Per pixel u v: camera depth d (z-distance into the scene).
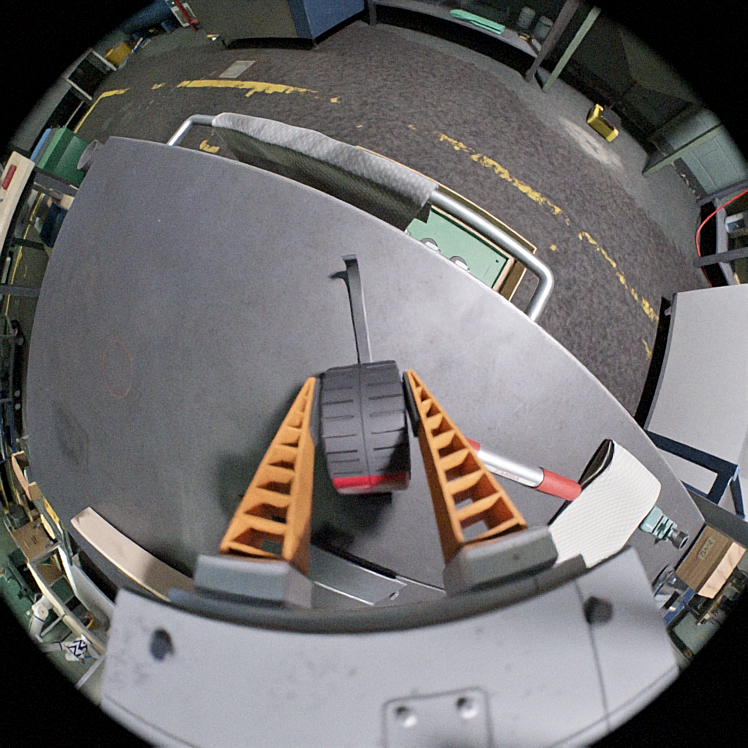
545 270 0.204
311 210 0.169
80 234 0.177
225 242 0.173
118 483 0.206
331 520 0.193
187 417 0.190
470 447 0.085
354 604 0.199
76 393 0.198
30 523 1.246
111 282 0.181
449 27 0.753
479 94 0.848
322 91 0.889
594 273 0.934
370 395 0.117
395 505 0.188
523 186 0.911
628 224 0.881
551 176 0.891
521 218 0.932
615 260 0.916
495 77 0.817
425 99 0.875
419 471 0.185
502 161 0.901
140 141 0.162
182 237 0.174
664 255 0.875
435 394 0.178
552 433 0.177
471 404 0.178
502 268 0.915
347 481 0.114
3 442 0.988
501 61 0.786
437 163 0.924
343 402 0.119
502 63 0.789
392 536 0.192
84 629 0.725
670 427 0.721
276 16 0.537
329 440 0.112
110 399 0.194
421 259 0.169
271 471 0.083
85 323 0.188
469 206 0.829
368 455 0.112
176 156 0.165
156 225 0.174
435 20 0.744
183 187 0.169
